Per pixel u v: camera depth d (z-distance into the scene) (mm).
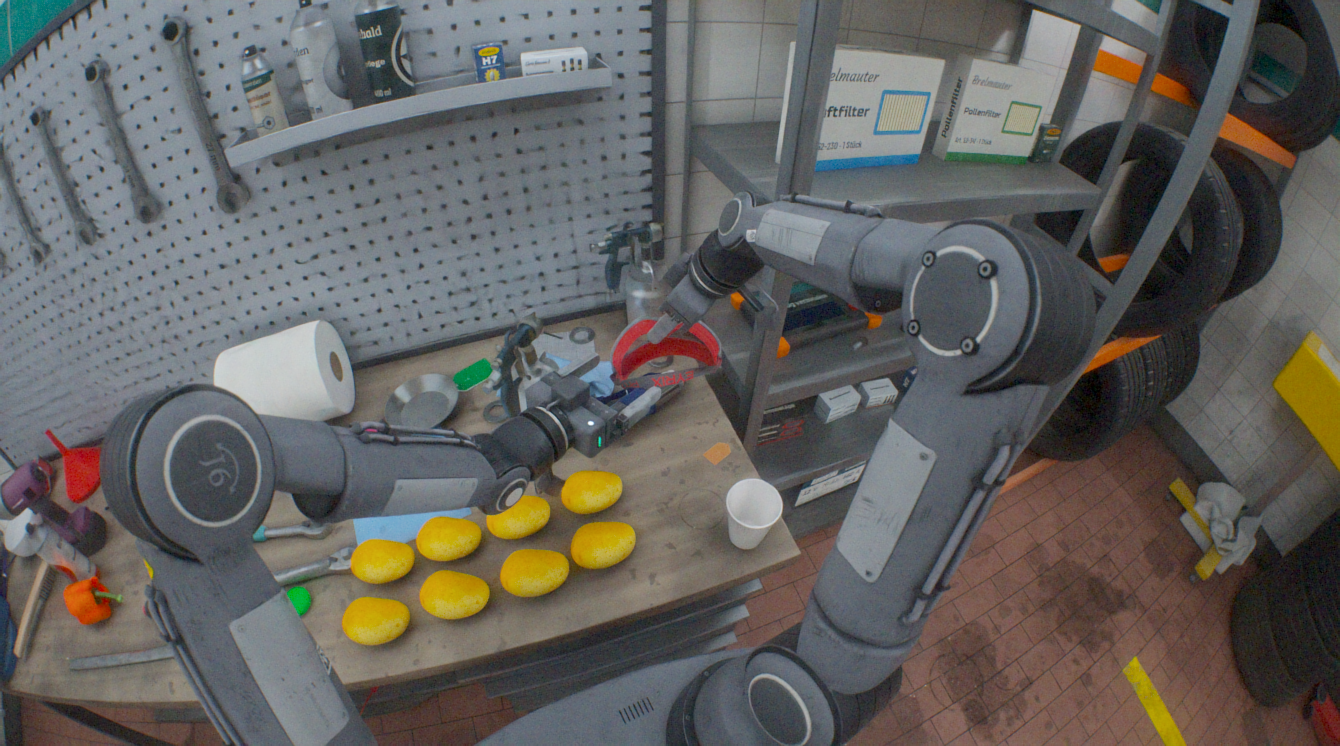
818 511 1616
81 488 654
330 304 860
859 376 1014
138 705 443
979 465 251
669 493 807
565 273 1023
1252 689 1024
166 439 174
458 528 689
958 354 239
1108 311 1003
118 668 460
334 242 784
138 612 542
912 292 269
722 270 550
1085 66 856
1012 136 863
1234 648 1192
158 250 641
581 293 1073
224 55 495
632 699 513
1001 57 995
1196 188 858
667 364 1011
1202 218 867
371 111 591
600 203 940
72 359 627
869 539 298
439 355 1018
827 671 328
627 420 585
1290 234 1150
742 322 1087
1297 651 845
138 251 603
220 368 714
